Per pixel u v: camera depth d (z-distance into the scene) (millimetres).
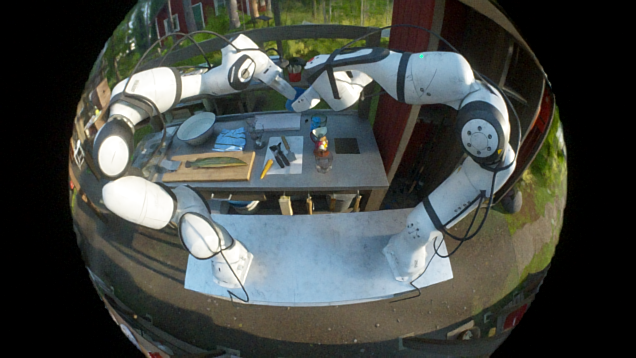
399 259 679
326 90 494
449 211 407
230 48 431
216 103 2669
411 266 647
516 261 1267
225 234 609
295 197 1524
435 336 1028
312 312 1277
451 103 307
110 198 230
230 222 852
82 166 2379
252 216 875
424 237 450
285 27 898
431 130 1514
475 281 1280
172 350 720
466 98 267
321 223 857
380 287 670
